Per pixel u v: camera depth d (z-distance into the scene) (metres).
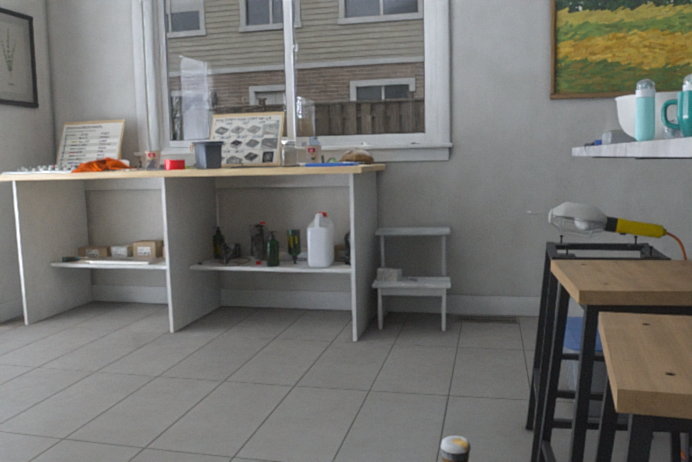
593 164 3.280
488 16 3.306
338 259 3.490
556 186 3.337
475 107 3.382
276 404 2.276
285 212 3.707
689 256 3.226
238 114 3.574
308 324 3.379
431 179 3.486
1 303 3.564
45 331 3.334
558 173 3.326
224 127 3.572
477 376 2.515
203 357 2.843
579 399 1.117
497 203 3.420
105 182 3.938
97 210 3.999
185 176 3.394
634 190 3.249
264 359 2.798
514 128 3.349
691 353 0.728
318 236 3.287
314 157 3.138
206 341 3.098
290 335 3.174
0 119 3.546
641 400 0.620
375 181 3.517
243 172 3.014
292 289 3.758
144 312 3.727
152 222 3.918
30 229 3.502
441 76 3.388
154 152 3.491
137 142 3.872
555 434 1.968
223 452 1.903
